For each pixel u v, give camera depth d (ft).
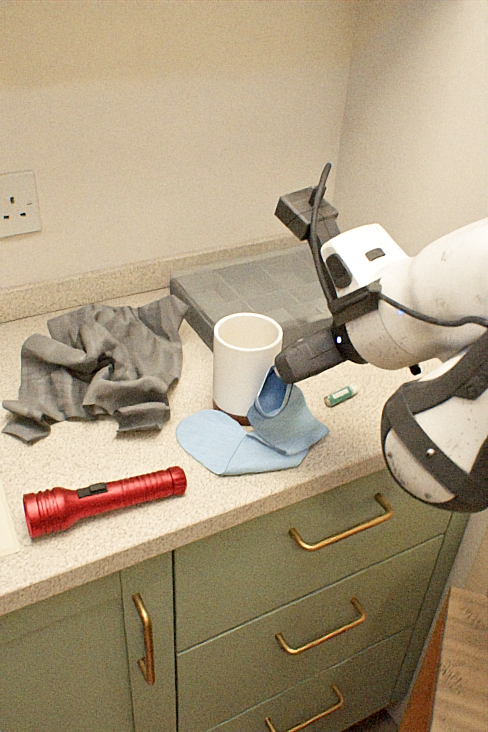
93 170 3.111
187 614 2.722
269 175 3.579
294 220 2.062
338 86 3.484
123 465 2.531
